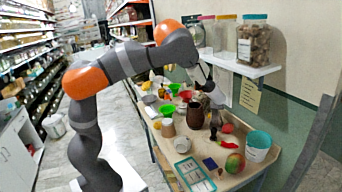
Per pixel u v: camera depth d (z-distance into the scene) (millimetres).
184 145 870
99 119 3015
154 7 1894
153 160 1877
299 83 560
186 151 890
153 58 548
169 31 548
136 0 1886
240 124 971
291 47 558
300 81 554
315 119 511
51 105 3531
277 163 741
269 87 720
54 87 3872
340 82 422
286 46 579
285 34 567
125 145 2265
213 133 924
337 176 1101
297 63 550
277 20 583
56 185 1706
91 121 695
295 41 533
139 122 2742
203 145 940
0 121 1634
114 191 893
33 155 2107
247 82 860
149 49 542
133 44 565
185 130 1099
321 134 512
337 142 1175
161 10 1728
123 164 1128
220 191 649
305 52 505
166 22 566
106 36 5511
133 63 568
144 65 573
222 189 656
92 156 769
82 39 7045
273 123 737
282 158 705
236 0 761
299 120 588
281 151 707
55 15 6363
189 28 1050
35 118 2483
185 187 708
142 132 2483
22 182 1458
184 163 837
